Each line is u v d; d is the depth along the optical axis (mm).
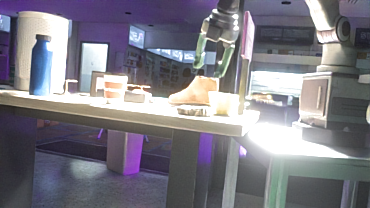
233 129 776
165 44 9458
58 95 1188
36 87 1046
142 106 936
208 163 1191
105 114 888
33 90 1047
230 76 3073
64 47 1325
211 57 13053
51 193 2604
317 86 944
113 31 8756
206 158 1145
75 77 9189
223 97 965
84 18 8561
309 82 1002
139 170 3531
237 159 1217
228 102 970
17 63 1256
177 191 1039
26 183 1460
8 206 1373
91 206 2417
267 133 1018
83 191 2718
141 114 853
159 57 11094
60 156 3812
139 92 1260
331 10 880
